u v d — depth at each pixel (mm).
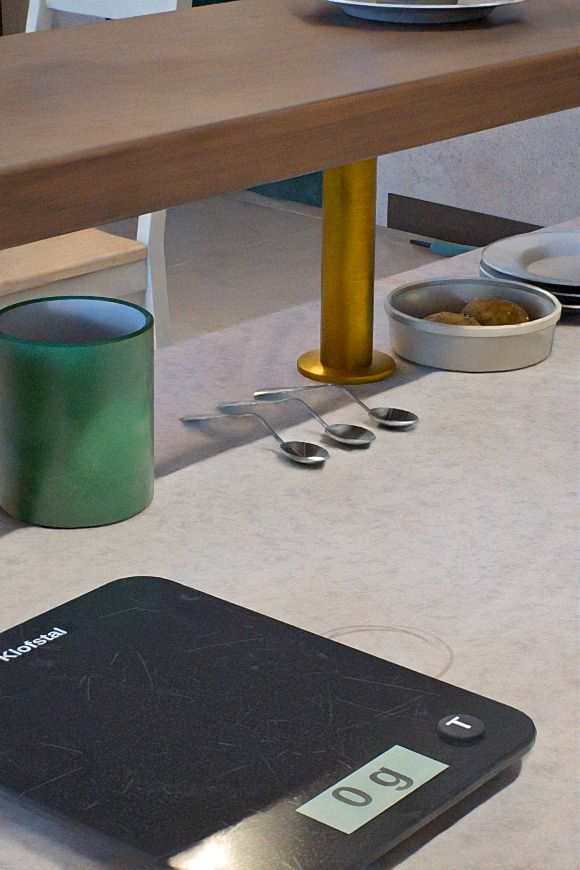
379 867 696
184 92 950
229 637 822
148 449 983
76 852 703
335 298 1171
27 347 938
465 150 4796
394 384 1176
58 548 949
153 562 935
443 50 1066
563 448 1080
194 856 669
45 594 901
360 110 957
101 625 832
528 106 1060
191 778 716
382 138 975
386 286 1367
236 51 1057
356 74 998
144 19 1155
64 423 948
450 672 834
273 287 4516
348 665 800
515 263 1332
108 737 744
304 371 1185
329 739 744
